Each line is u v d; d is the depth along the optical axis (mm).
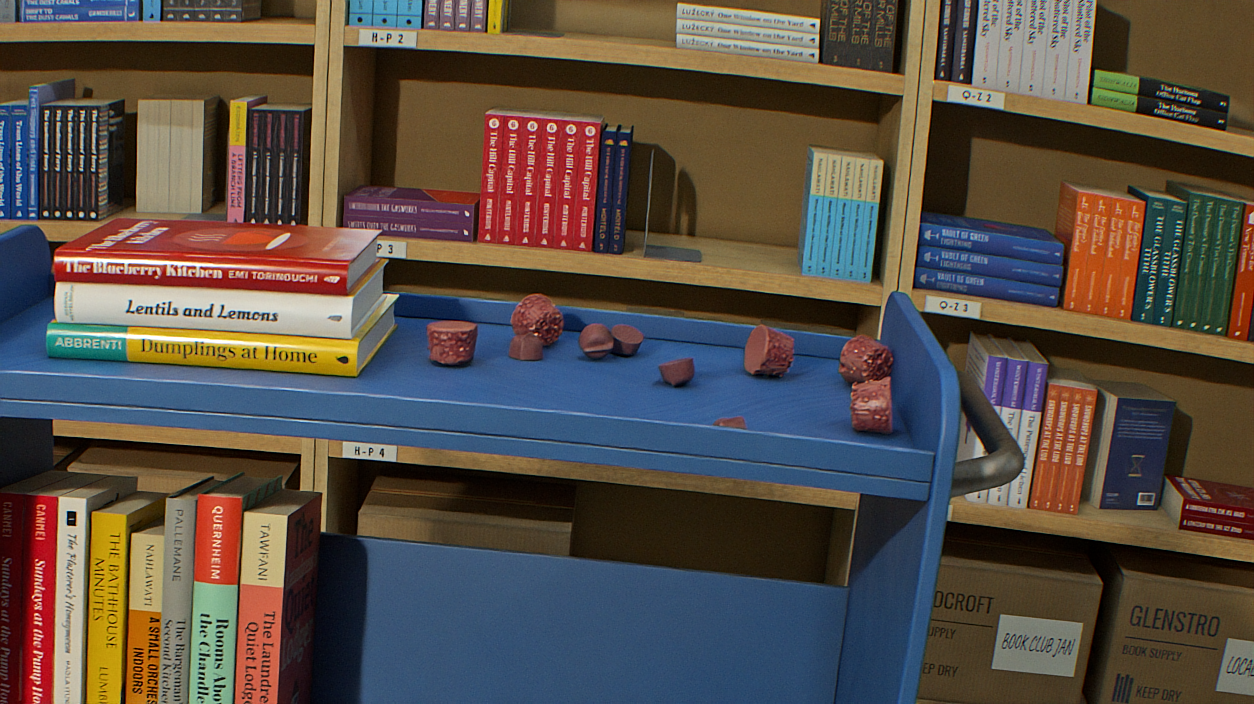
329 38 2499
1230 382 2775
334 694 1619
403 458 2766
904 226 2493
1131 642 2719
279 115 2578
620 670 1575
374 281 1381
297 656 1536
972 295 2541
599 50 2444
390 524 2838
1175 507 2656
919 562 1155
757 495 2703
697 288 2870
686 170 2787
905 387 1281
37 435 1563
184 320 1288
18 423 1509
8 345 1355
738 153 2760
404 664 1602
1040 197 2703
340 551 1583
